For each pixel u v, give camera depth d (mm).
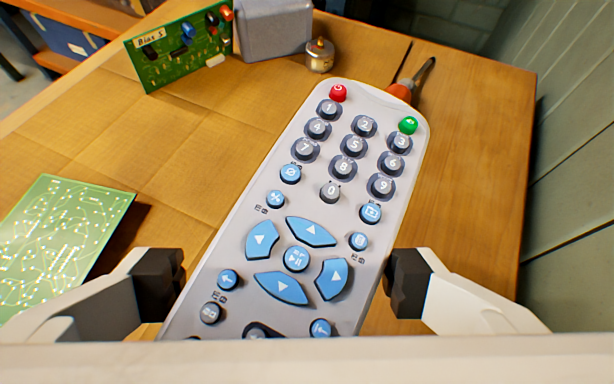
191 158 284
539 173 328
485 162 298
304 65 359
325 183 107
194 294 87
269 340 55
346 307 90
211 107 319
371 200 106
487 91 352
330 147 113
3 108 1444
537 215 300
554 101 362
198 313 85
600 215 221
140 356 50
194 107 318
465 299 81
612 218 212
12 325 64
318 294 91
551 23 482
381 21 1032
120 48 372
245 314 86
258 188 103
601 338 58
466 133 317
